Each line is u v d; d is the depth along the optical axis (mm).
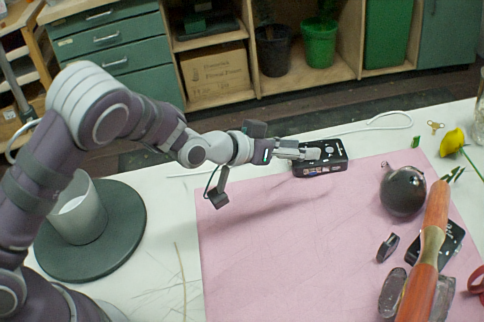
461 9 1921
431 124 697
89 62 289
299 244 582
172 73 1952
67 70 273
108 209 664
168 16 2178
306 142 701
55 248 614
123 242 610
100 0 1552
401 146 699
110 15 1665
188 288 551
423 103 2129
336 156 665
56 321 341
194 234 620
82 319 375
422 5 1910
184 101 2111
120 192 690
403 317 347
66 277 570
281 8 2448
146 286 561
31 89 2076
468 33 2055
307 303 511
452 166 645
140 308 535
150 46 1822
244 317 508
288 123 2138
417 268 408
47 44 2101
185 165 451
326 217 610
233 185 685
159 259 593
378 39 2065
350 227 590
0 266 274
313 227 600
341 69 2263
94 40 1701
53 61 2400
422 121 741
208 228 625
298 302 514
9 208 266
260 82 2256
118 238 616
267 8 2128
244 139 490
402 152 687
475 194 591
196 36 1928
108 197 685
